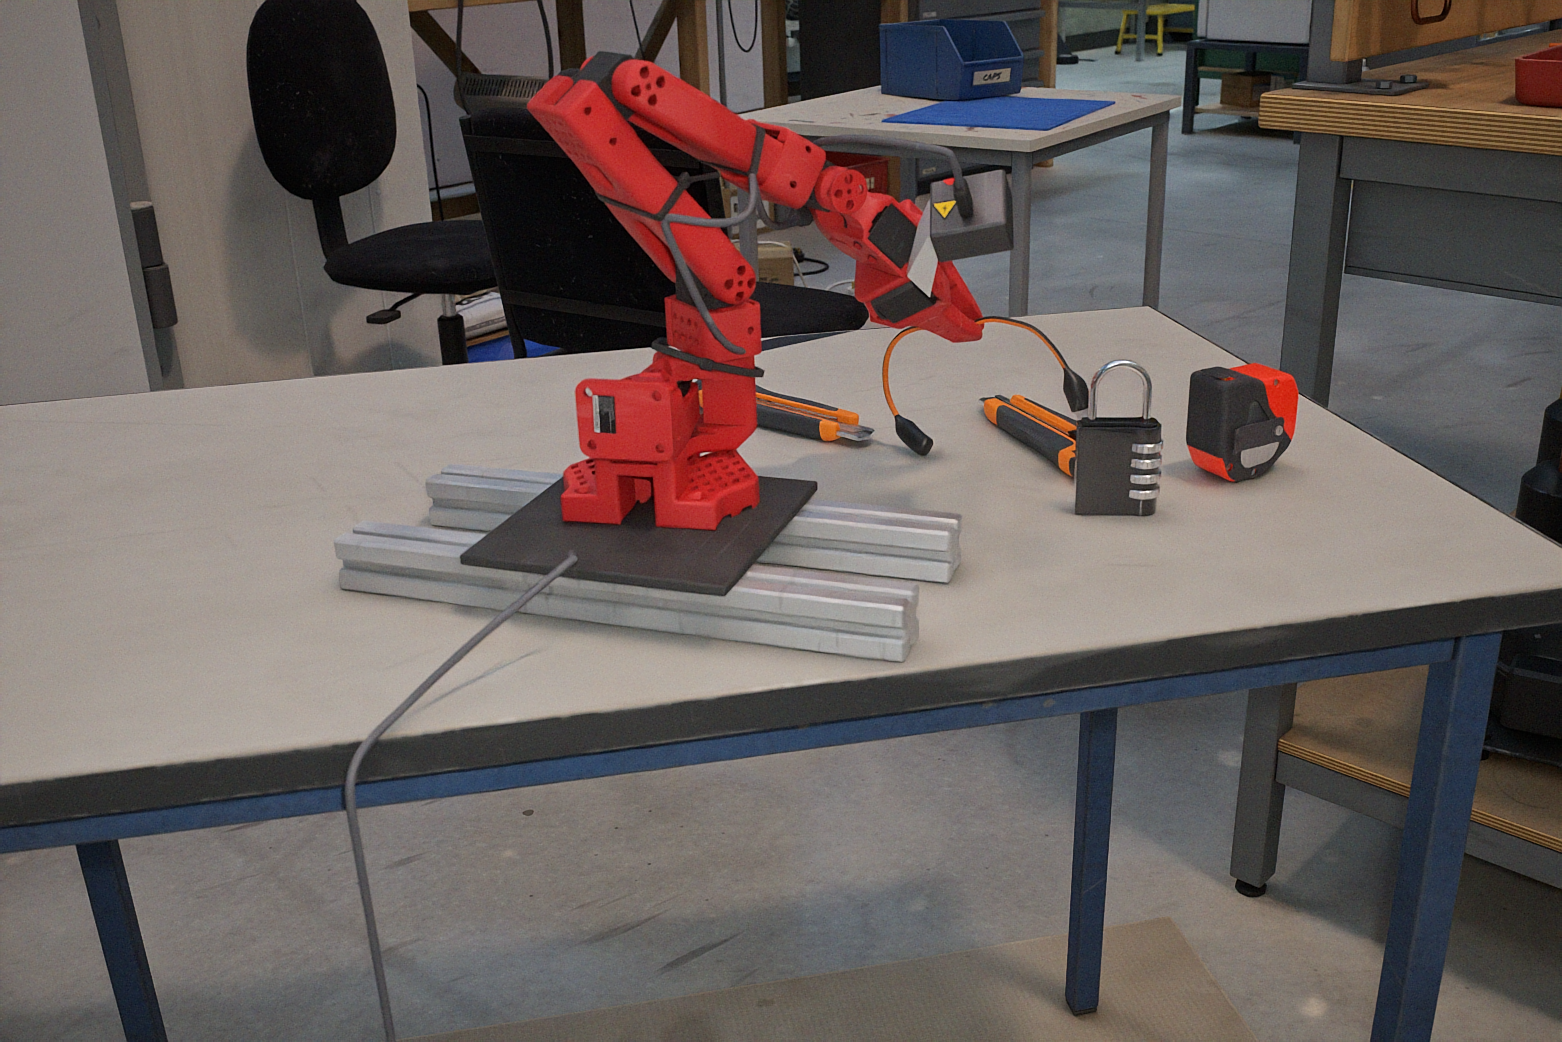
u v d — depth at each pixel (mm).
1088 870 1482
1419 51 6910
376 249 2933
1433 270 1413
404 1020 1584
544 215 2167
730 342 814
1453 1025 1525
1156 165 2827
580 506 810
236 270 3170
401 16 3302
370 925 689
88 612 813
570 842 1880
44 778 657
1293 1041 1514
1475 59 1642
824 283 4530
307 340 3331
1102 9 10850
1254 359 3688
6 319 2716
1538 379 3483
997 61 2760
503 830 1909
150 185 2991
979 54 2888
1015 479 955
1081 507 895
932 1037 1530
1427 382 3484
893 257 851
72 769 662
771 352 1236
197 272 3108
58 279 2767
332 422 1103
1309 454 981
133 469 1023
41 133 2682
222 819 725
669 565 759
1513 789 1538
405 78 3348
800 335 1281
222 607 814
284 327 3284
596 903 1764
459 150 6275
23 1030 1580
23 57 2627
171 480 1000
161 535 912
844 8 5701
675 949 1682
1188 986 1588
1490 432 3159
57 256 2756
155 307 2944
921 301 881
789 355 1226
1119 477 886
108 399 1175
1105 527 880
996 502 921
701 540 787
